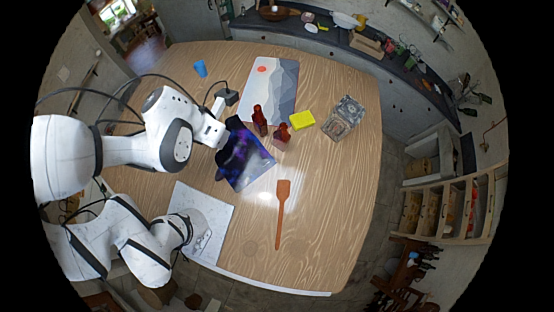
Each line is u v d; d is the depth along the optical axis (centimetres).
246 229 54.6
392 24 68.4
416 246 76.8
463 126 59.5
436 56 59.0
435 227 74.3
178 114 25.7
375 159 61.8
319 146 63.8
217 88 73.5
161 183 59.5
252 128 66.4
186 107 27.3
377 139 64.7
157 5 85.2
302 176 60.4
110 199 19.5
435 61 64.9
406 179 135.7
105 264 8.2
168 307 71.1
